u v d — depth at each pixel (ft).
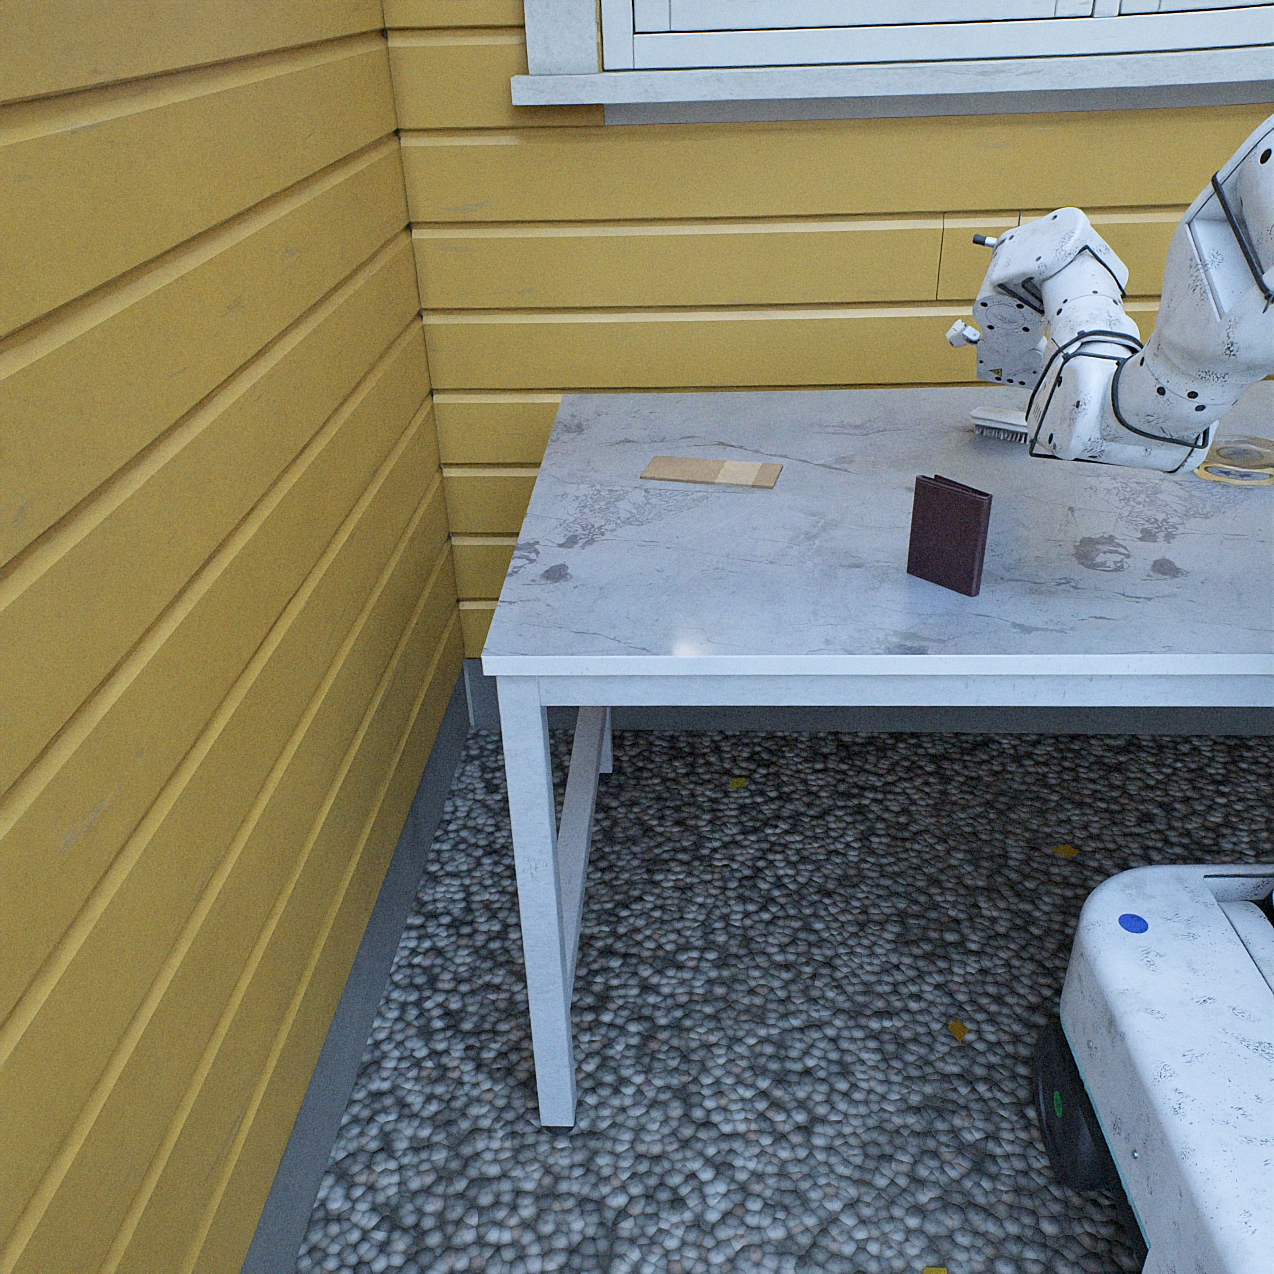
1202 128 5.542
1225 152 5.588
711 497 4.770
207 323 3.565
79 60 2.871
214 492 3.606
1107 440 3.428
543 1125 4.866
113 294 3.062
